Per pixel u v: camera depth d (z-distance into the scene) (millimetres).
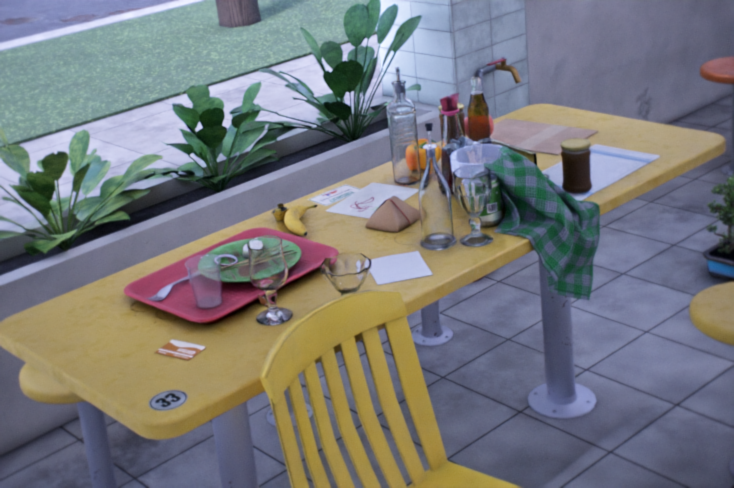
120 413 2102
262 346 2257
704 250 4210
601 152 3075
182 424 2048
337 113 4239
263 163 3982
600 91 5146
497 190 2662
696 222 4445
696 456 3068
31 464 3354
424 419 2345
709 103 5739
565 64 4949
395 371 3613
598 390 3402
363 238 2703
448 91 4418
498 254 2547
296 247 2619
